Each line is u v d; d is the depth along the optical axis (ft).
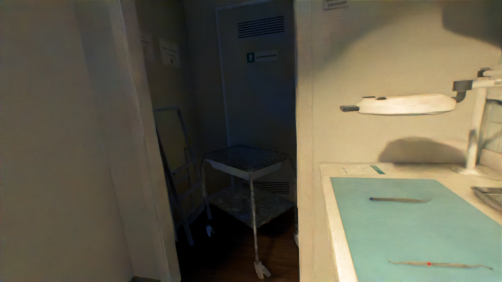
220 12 6.944
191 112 7.578
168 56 6.323
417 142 2.955
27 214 3.110
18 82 3.029
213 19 7.032
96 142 4.143
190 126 7.502
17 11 3.027
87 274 3.945
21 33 3.067
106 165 4.344
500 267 1.258
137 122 3.947
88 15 3.737
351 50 2.894
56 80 3.491
